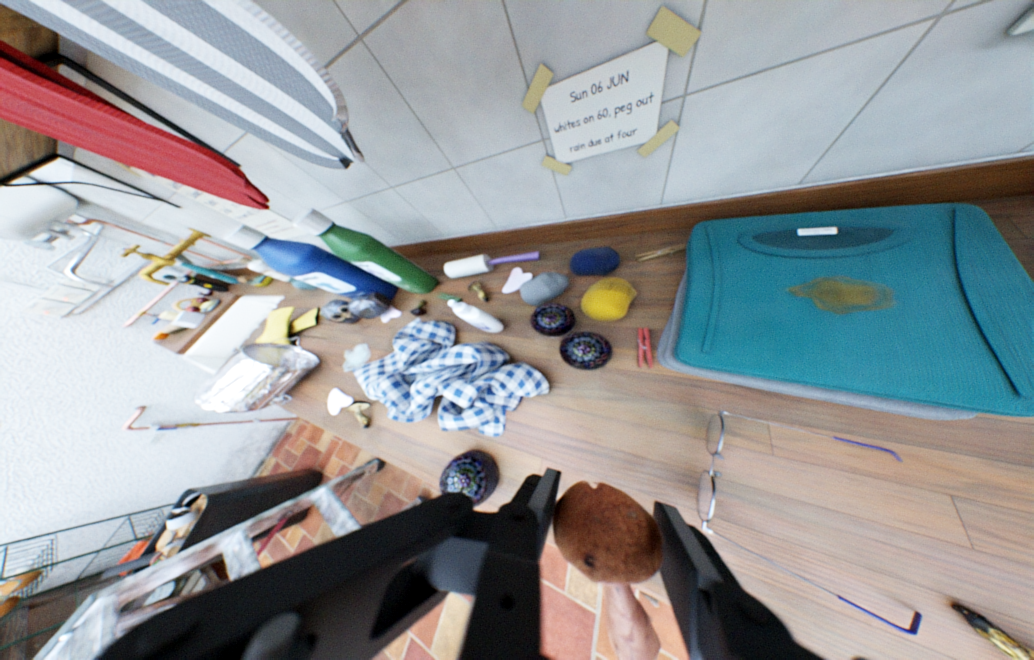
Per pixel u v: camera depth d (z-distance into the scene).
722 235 0.298
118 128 0.137
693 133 0.253
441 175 0.372
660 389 0.277
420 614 0.052
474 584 0.056
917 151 0.233
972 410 0.170
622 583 0.063
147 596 0.711
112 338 1.132
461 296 0.501
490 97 0.255
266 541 0.915
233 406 0.454
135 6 0.080
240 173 0.159
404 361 0.372
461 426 0.304
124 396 1.174
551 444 0.289
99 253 1.084
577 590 0.796
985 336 0.176
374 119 0.302
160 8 0.079
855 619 0.163
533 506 0.071
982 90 0.188
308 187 0.461
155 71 0.100
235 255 0.989
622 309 0.308
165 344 1.126
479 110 0.269
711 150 0.266
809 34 0.177
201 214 0.665
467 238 0.522
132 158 0.162
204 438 1.416
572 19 0.191
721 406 0.249
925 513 0.174
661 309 0.327
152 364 1.235
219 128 0.361
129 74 0.303
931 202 0.270
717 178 0.296
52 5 0.084
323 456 1.503
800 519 0.193
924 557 0.165
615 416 0.280
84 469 1.102
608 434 0.273
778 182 0.288
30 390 0.985
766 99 0.216
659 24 0.183
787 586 0.179
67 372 1.047
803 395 0.224
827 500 0.193
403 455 0.356
